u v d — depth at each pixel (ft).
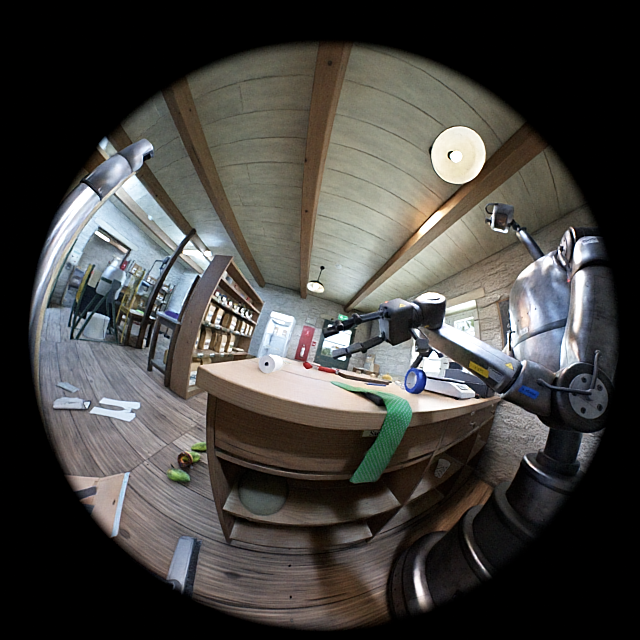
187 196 1.938
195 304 3.171
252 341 10.385
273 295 11.317
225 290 4.918
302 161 1.765
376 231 4.085
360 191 2.600
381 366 9.242
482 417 1.104
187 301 3.112
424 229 2.828
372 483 1.063
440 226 2.271
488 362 0.361
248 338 7.998
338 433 0.638
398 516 0.688
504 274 1.609
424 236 2.945
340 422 0.558
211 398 0.523
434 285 5.551
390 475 1.064
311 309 11.850
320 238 5.275
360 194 2.712
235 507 0.379
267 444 0.549
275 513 0.475
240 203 3.268
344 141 1.045
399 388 1.756
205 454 1.388
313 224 4.202
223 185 2.166
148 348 3.419
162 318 2.738
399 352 7.670
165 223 2.807
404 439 0.713
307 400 0.586
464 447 1.149
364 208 3.227
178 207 2.257
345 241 5.130
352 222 4.000
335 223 4.242
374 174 1.875
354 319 0.778
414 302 0.790
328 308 12.177
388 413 0.609
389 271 5.480
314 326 11.652
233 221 4.072
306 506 0.646
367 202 2.947
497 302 2.014
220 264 3.533
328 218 4.052
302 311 11.658
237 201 3.131
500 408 1.320
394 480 0.954
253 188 2.648
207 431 0.473
